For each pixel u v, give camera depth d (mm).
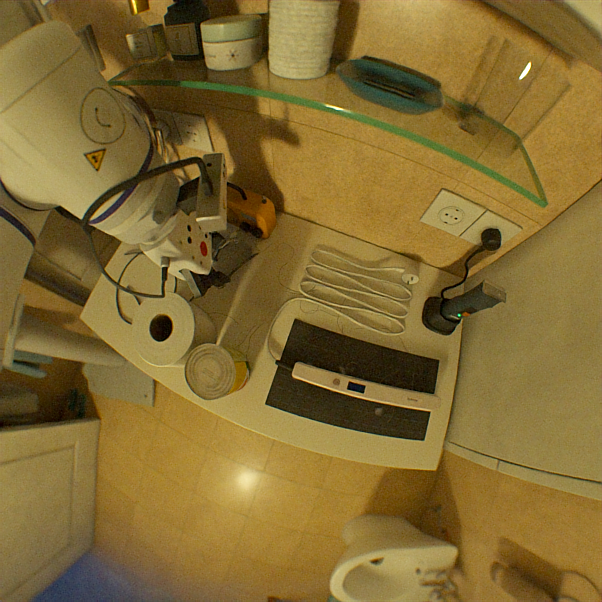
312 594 387
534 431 177
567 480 96
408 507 745
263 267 437
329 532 642
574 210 235
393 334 409
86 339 605
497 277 389
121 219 144
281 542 575
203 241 276
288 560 513
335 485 792
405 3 142
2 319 60
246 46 150
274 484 753
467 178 291
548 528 212
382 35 177
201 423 835
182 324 274
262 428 301
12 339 229
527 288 301
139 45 146
